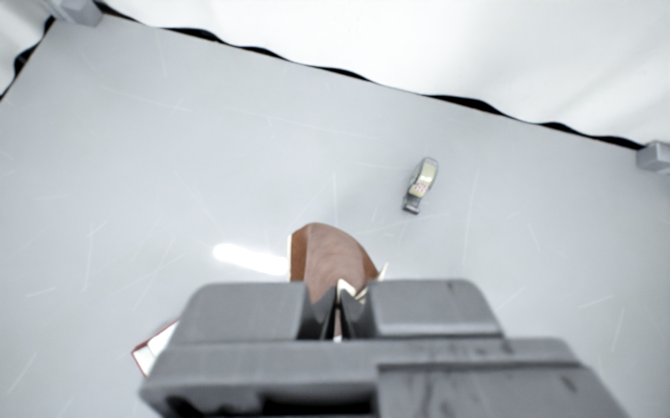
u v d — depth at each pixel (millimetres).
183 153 464
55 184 438
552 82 434
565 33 371
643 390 417
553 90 446
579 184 498
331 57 505
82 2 485
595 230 477
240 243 433
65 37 506
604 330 435
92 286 404
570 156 512
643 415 408
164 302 405
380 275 265
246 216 444
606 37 353
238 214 444
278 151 476
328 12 421
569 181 498
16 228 417
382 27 417
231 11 460
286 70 519
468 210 472
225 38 517
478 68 460
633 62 384
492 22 380
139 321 396
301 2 409
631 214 490
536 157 506
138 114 477
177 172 455
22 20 470
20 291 396
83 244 418
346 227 450
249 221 443
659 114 461
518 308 435
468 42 412
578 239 471
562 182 497
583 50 376
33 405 363
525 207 480
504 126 519
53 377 372
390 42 434
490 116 522
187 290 411
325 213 454
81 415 364
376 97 517
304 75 519
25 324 386
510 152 505
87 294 401
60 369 375
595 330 435
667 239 482
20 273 402
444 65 455
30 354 377
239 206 448
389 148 492
